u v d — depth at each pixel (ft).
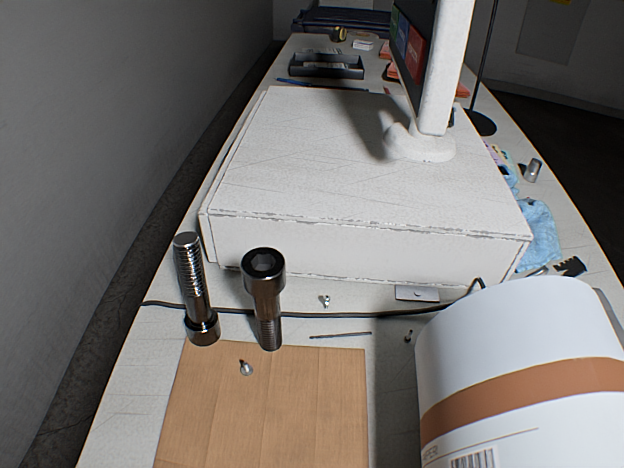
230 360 1.267
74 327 4.692
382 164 1.645
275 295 1.049
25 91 3.325
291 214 1.360
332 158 1.667
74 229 4.656
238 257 1.540
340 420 1.115
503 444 0.596
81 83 4.351
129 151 6.009
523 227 1.351
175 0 6.657
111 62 4.976
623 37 11.160
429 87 1.077
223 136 9.525
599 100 13.090
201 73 8.918
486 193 1.513
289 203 1.409
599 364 0.625
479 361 0.760
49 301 4.129
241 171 1.566
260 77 13.122
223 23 9.940
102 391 4.275
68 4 3.681
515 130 2.869
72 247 4.631
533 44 12.093
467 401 0.724
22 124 3.377
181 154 8.371
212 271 1.599
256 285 1.004
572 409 0.566
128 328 5.080
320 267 1.535
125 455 0.976
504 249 1.372
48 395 3.977
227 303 1.474
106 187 5.413
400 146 1.712
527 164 2.435
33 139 3.606
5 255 3.313
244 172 1.561
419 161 1.682
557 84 13.047
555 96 13.405
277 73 3.586
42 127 3.732
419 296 1.517
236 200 1.414
